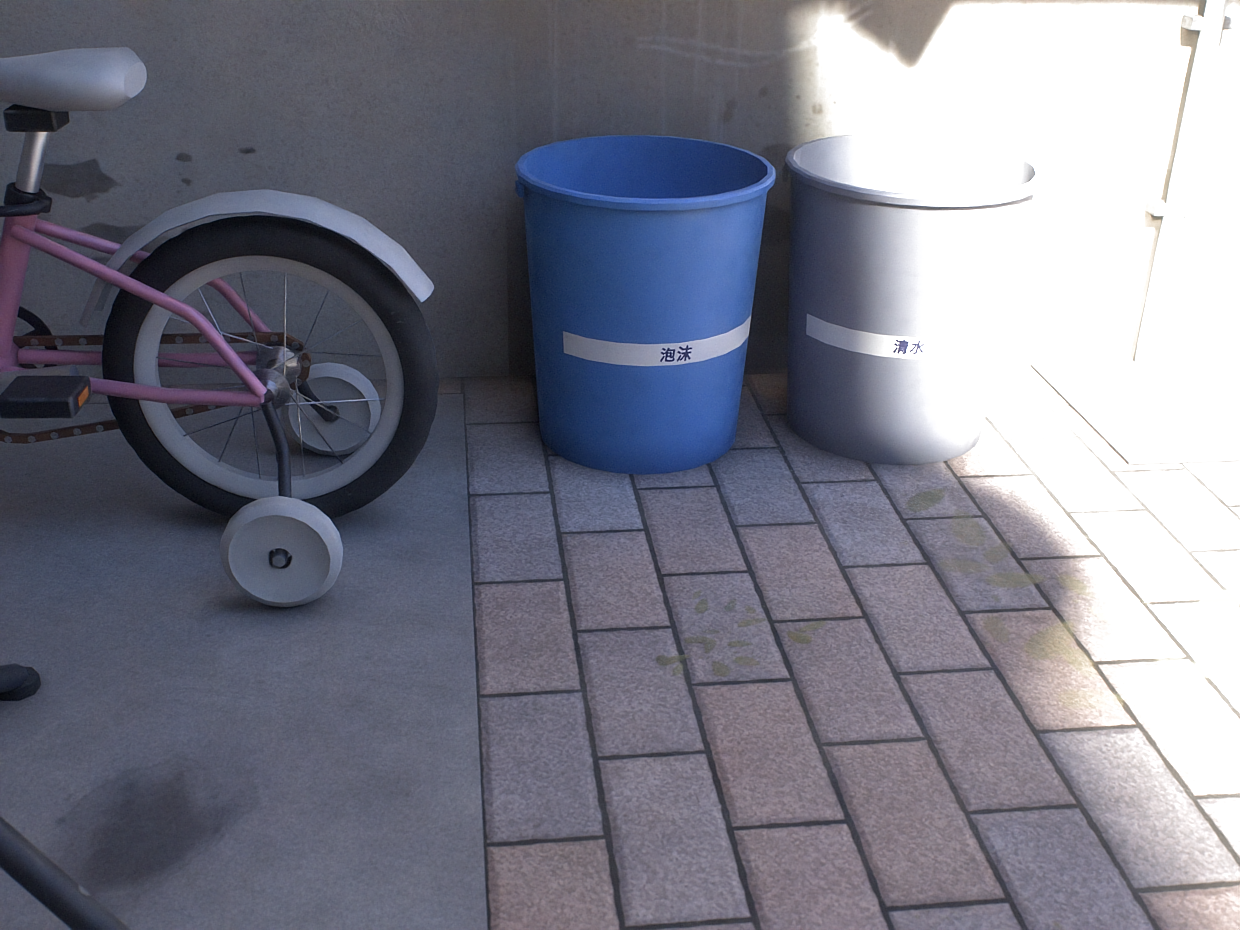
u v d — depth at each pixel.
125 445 1.740
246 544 1.367
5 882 1.060
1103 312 2.037
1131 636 1.400
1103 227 1.976
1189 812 1.162
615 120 1.824
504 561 1.505
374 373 1.941
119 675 1.303
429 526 1.571
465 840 1.113
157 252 1.416
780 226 1.917
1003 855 1.111
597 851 1.105
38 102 1.305
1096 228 1.976
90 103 1.298
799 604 1.440
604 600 1.439
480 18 1.746
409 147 1.807
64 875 0.914
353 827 1.123
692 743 1.230
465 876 1.076
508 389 1.923
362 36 1.739
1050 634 1.400
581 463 1.717
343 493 1.535
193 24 1.708
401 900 1.052
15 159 1.754
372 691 1.289
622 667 1.332
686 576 1.486
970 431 1.759
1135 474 1.729
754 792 1.173
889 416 1.706
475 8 1.740
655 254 1.557
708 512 1.615
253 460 1.710
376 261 1.439
